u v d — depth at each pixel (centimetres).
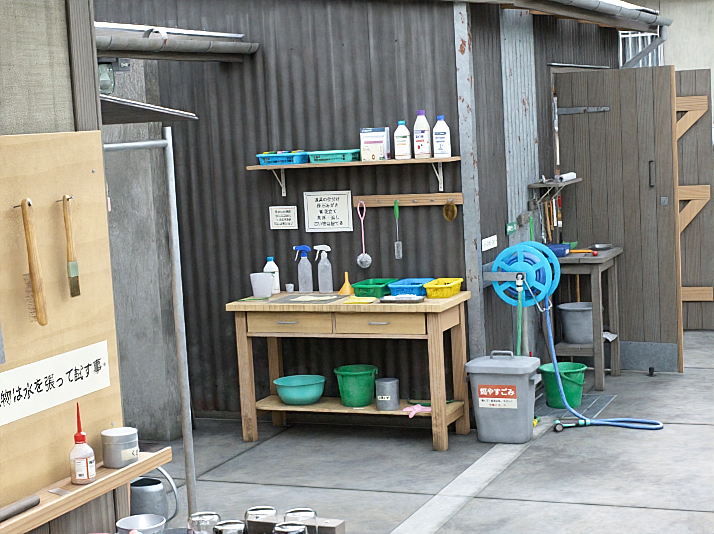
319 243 739.7
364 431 727.7
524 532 538.6
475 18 710.0
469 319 709.8
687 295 980.8
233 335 768.7
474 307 707.9
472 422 718.8
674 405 748.5
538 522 550.6
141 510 561.6
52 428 271.9
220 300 768.7
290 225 743.8
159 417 730.8
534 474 623.2
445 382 721.2
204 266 770.9
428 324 670.1
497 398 680.9
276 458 679.7
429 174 709.5
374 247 728.1
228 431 745.7
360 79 718.3
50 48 279.0
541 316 825.8
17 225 262.0
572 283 861.7
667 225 821.5
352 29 717.3
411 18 703.4
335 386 746.0
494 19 738.6
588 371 857.8
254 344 764.1
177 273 339.2
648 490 587.3
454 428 723.0
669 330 828.9
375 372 706.6
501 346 744.5
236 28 744.9
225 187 758.2
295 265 746.9
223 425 761.4
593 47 961.0
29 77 272.3
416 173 712.3
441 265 714.5
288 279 750.8
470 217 702.8
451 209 699.8
